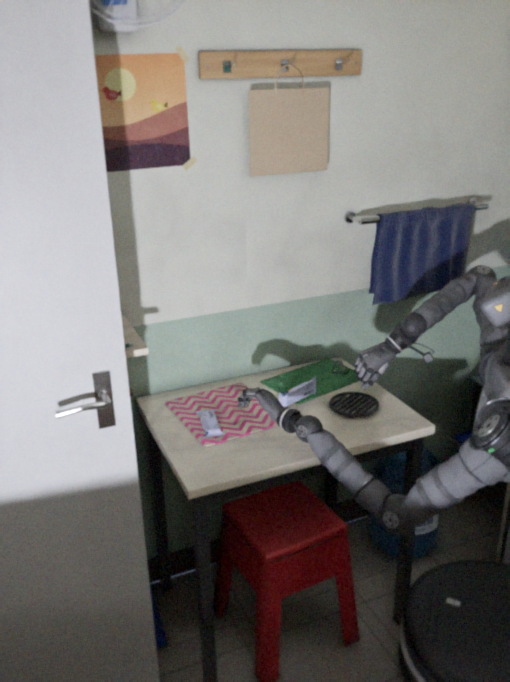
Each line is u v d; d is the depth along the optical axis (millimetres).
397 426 1886
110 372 1534
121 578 1753
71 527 1637
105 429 1580
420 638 1799
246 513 2024
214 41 1808
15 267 1366
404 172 2200
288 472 1727
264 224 2061
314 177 2074
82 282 1433
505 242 2487
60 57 1264
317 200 2106
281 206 2063
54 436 1533
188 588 2349
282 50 1892
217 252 2031
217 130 1898
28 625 1687
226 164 1944
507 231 2472
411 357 2500
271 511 2030
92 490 1624
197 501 1666
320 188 2095
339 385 2127
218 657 2070
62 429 1535
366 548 2525
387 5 1971
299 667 2029
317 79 1965
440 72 2122
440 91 2147
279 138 1931
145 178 1863
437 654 1749
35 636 1708
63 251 1394
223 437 1841
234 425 1902
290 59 1895
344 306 2293
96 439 1580
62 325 1449
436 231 2237
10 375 1441
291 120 1927
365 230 2218
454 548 2514
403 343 1866
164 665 2046
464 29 2103
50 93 1279
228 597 2258
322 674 2004
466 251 2305
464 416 2731
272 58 1873
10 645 1687
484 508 2737
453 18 2074
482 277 1970
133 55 1736
